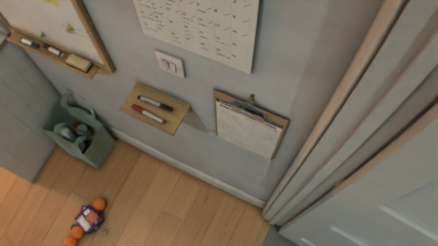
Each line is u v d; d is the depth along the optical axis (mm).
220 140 1268
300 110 804
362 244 1118
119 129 1959
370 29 464
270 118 894
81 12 851
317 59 613
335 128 660
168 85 1054
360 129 594
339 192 831
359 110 566
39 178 2015
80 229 1812
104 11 831
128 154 2073
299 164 932
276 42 630
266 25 602
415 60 389
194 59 837
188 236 1843
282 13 555
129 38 900
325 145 744
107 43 995
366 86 502
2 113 1543
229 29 648
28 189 1983
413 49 388
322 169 839
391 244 966
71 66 1150
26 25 1163
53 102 1922
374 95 510
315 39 570
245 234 1837
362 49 492
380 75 464
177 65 888
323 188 991
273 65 700
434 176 517
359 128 593
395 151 536
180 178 1996
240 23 616
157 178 2000
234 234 1840
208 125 1191
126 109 1103
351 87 533
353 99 549
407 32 372
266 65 713
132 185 1985
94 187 1984
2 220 1890
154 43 860
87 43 1034
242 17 598
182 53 838
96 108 1793
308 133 885
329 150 756
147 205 1929
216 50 735
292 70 683
